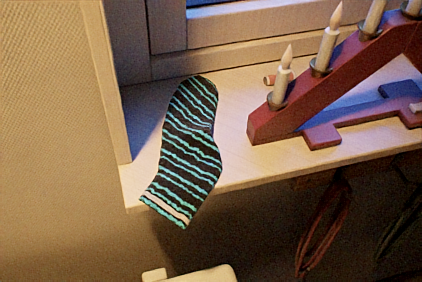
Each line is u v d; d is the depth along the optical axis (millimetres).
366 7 615
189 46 581
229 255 857
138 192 477
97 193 554
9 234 573
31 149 455
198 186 475
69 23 350
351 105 556
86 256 686
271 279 1064
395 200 872
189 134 512
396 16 433
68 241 632
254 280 1032
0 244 586
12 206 525
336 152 520
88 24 342
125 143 472
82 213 582
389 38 435
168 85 596
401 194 855
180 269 843
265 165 505
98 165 508
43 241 612
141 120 550
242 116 558
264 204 717
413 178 807
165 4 519
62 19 345
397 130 547
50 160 477
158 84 597
